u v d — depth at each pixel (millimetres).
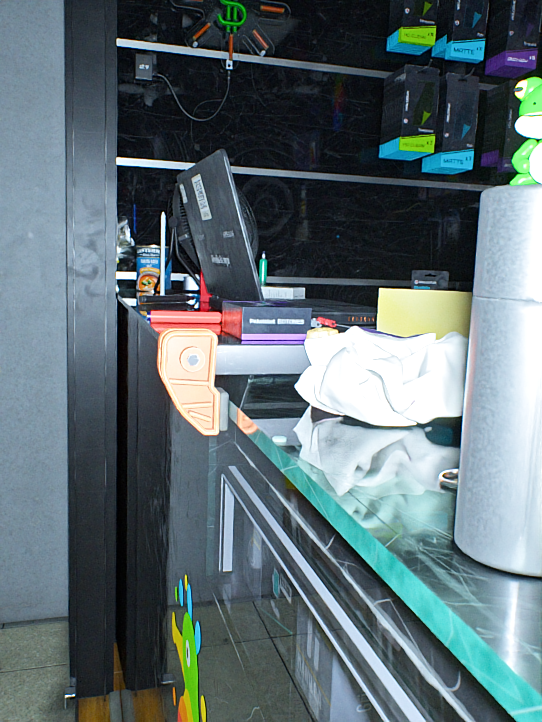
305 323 742
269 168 1827
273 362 425
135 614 1229
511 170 1903
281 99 1809
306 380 393
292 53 1799
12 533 1953
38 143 1821
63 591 2019
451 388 362
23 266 1856
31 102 1802
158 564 879
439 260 2008
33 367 1902
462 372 374
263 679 421
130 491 1332
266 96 1797
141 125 1720
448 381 362
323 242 1900
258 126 1802
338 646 303
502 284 184
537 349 180
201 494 574
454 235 2010
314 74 1824
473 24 1808
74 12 1434
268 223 1848
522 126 290
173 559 742
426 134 1792
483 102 1973
